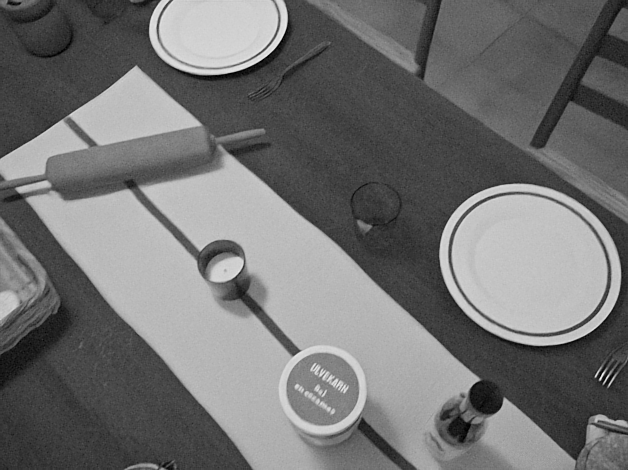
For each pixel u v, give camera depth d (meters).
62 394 0.825
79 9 1.172
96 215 0.954
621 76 2.006
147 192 0.971
